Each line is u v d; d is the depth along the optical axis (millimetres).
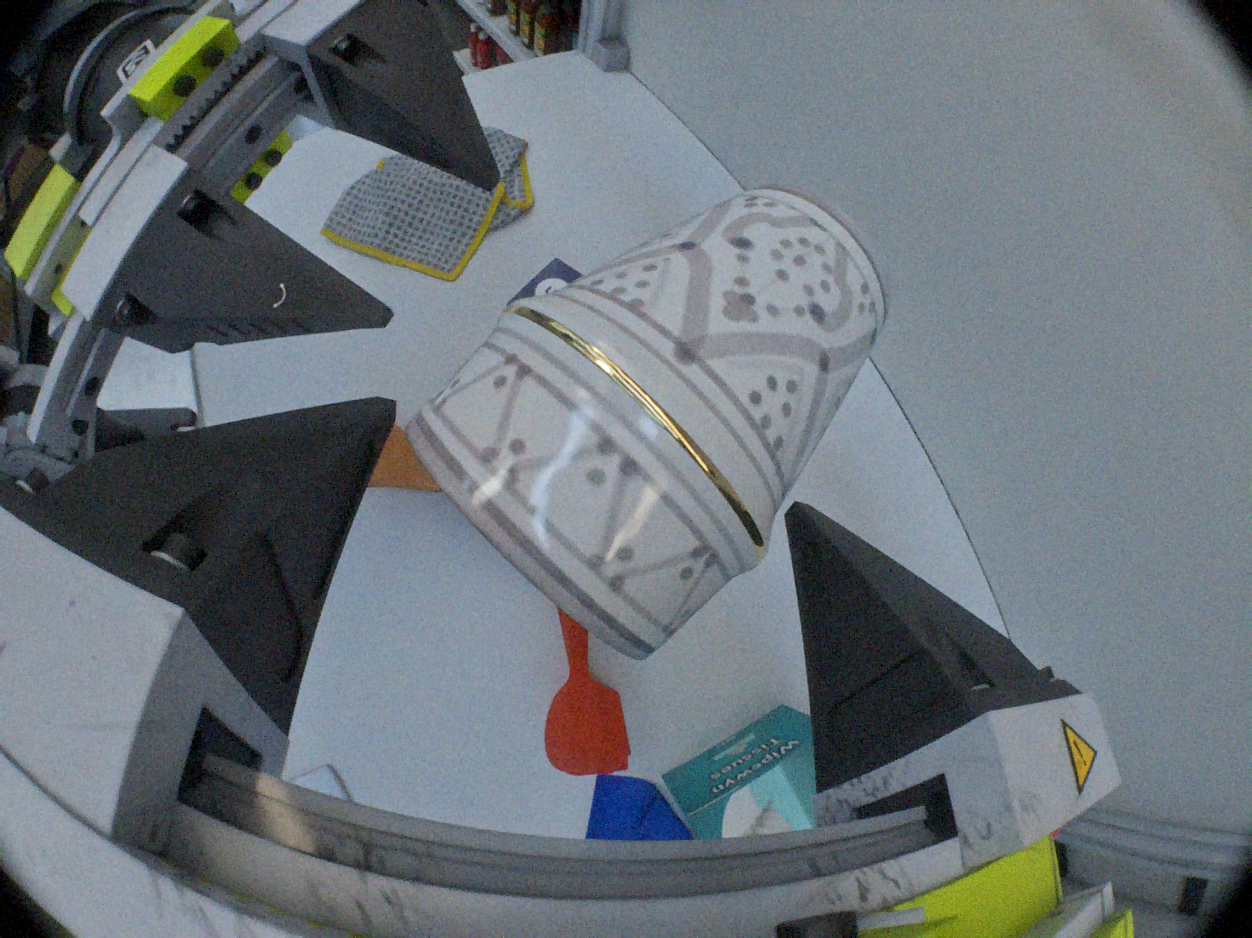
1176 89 79
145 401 344
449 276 422
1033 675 61
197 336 89
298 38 70
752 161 467
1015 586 395
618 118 511
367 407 80
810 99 351
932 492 444
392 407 86
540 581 77
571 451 78
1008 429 345
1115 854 234
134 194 62
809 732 302
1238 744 123
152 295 70
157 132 61
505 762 337
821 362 95
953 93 233
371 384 393
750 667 380
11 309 782
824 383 97
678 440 77
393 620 351
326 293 93
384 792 314
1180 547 203
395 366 399
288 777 301
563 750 295
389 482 343
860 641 76
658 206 479
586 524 78
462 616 360
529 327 87
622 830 333
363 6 75
